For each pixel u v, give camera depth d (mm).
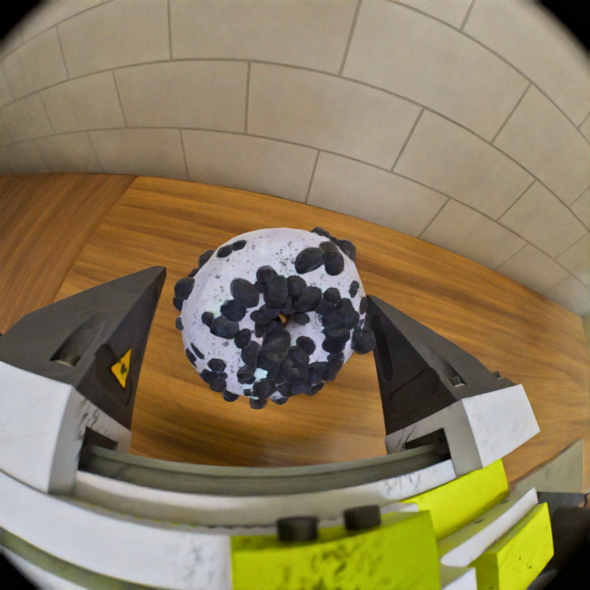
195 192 261
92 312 53
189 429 155
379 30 101
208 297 81
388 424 79
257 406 97
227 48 129
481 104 122
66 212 225
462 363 71
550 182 145
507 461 164
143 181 262
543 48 51
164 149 228
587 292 238
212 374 87
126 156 237
